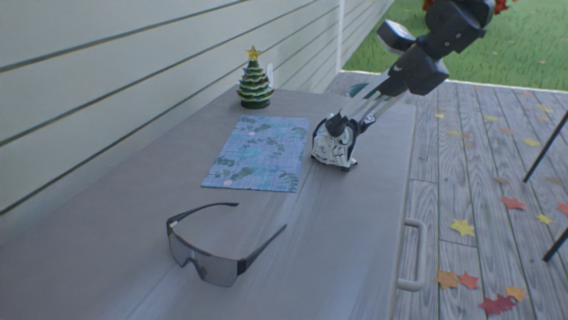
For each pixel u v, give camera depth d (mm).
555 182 1735
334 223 583
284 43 1827
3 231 645
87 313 440
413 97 2715
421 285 497
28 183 674
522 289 1195
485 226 1470
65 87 713
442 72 527
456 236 1419
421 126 2281
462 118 2388
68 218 593
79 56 731
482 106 2566
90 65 759
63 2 679
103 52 785
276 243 544
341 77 3125
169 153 778
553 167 1867
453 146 2055
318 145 723
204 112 969
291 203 627
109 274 492
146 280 483
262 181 682
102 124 815
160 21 939
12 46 607
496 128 2258
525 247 1368
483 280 1233
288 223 583
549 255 1272
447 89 2869
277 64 1783
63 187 746
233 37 1319
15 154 642
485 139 2130
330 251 530
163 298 459
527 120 2361
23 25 618
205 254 459
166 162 746
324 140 721
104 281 482
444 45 514
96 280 483
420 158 1938
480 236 1419
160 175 704
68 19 695
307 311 443
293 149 789
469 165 1877
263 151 781
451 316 1113
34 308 446
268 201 633
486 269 1275
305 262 511
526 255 1332
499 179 1754
